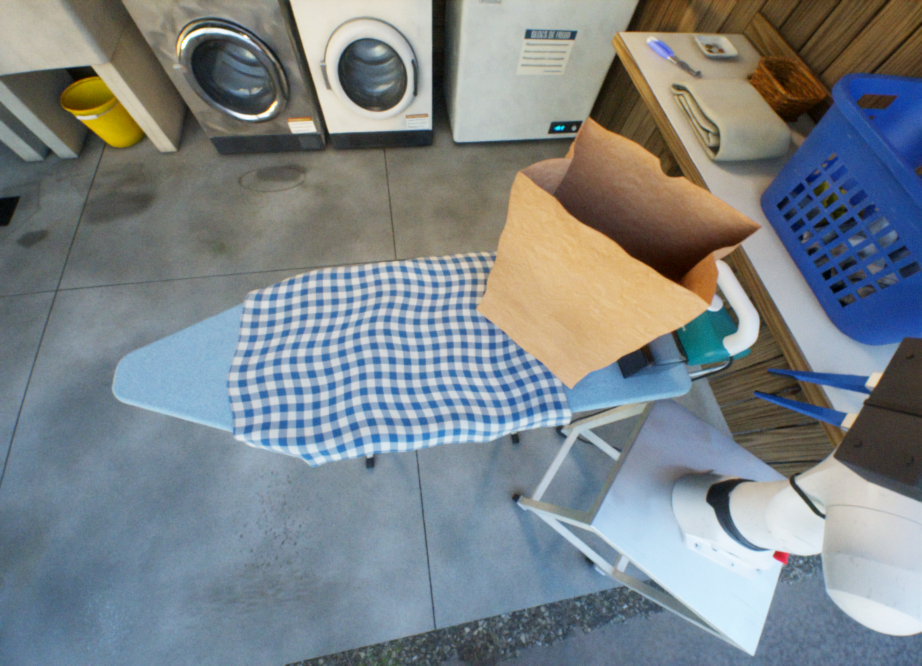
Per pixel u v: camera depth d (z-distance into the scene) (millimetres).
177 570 1214
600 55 1791
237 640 1153
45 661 1079
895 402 304
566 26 1644
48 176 1829
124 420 1390
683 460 790
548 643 1223
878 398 316
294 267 1730
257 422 602
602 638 1242
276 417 609
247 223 1811
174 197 1838
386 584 1248
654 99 1042
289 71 1642
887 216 632
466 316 718
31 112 1641
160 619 1157
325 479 1366
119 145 1928
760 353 1344
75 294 1582
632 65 1115
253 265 1716
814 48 1047
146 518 1267
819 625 1308
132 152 1937
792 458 1271
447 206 1967
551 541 1345
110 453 1340
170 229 1759
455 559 1295
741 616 679
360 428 611
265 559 1248
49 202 1765
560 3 1555
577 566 1319
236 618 1176
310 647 1162
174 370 627
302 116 1846
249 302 688
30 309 1536
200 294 1632
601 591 1298
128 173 1877
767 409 1343
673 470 780
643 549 712
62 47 1397
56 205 1761
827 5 994
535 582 1288
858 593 399
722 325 694
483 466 1432
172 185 1868
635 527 727
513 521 1361
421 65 1712
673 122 1004
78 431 1360
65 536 1222
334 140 2003
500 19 1575
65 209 1756
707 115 940
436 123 2233
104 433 1366
